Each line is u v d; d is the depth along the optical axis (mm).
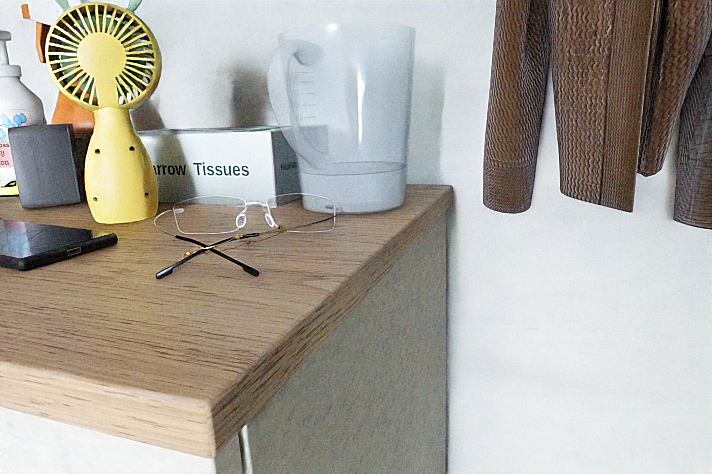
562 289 580
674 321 548
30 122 645
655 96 408
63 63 420
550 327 595
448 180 595
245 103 659
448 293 628
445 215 581
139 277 297
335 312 265
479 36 546
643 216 534
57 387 189
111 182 431
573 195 429
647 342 562
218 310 244
